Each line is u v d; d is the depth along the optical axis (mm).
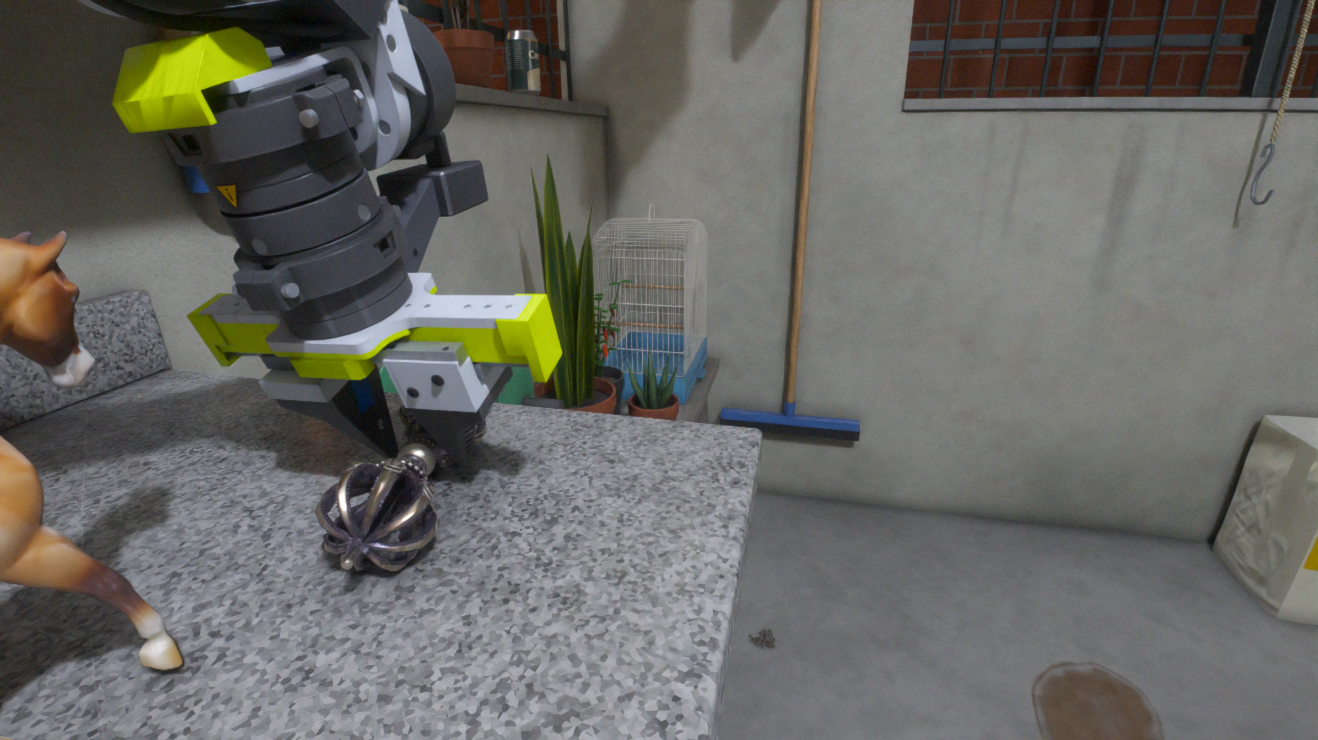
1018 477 1630
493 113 1021
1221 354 1398
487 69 974
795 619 1347
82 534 279
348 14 209
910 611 1361
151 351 480
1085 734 1056
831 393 1683
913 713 1113
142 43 469
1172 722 1069
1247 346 1378
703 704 192
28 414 399
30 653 210
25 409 397
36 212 410
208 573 253
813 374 1677
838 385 1670
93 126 441
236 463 344
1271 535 1329
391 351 254
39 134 407
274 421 397
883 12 1338
